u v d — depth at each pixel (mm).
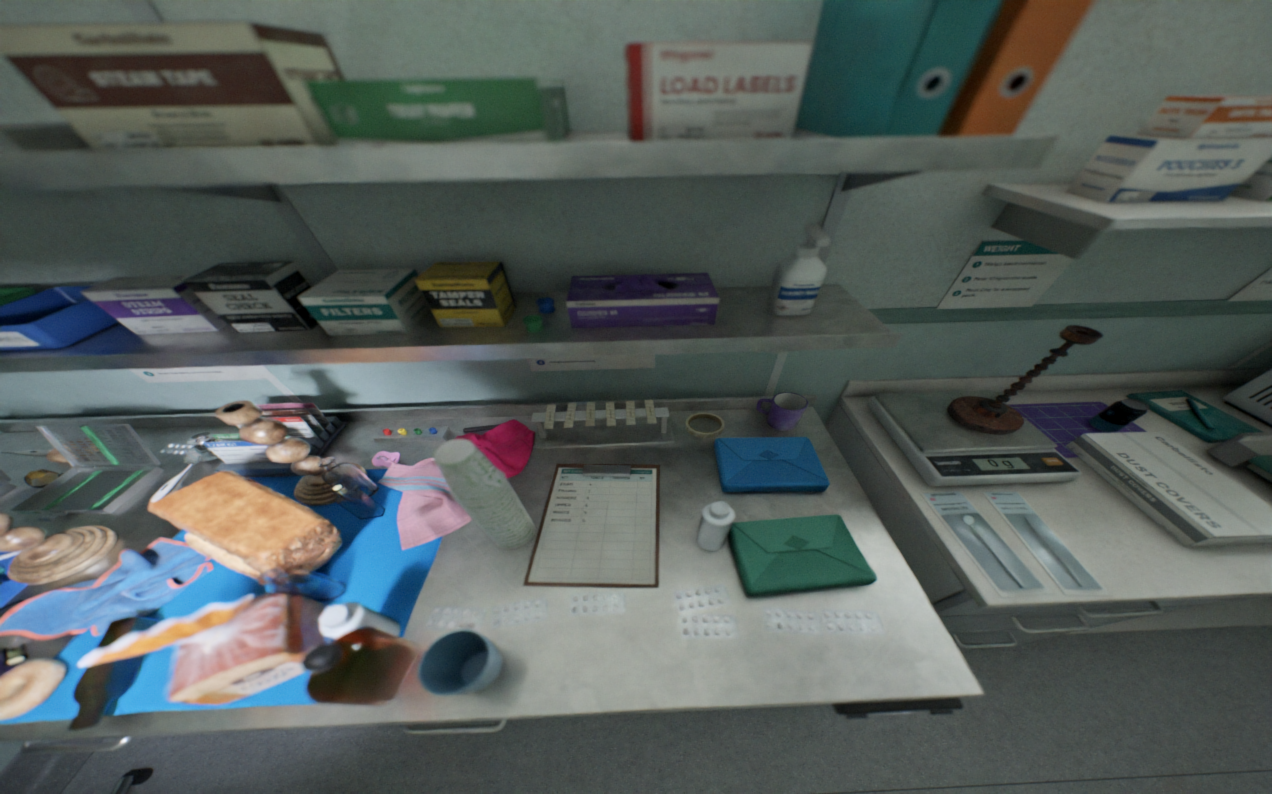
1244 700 1213
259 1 499
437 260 781
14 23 505
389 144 409
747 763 1113
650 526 793
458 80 371
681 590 696
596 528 791
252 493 653
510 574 722
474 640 596
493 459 915
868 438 1021
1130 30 552
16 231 707
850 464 1115
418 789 1080
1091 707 1204
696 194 701
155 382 1008
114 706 573
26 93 560
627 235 756
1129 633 1362
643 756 1127
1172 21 546
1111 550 765
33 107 572
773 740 1152
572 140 513
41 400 1049
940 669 598
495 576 720
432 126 399
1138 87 603
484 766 1115
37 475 910
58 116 581
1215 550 762
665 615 664
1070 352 1054
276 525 621
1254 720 1175
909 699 573
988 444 904
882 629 643
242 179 410
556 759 1124
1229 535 728
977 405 961
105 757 1139
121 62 396
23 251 736
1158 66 584
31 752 601
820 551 711
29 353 662
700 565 732
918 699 585
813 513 817
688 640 633
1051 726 1169
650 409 946
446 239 748
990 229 774
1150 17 542
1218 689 1235
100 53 390
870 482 1023
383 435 988
